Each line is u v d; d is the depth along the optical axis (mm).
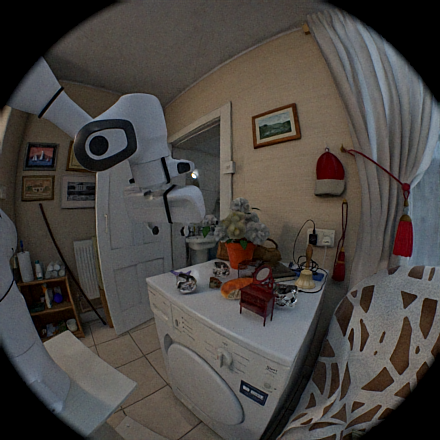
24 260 694
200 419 535
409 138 355
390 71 283
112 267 1188
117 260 1231
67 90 870
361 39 313
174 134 1591
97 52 673
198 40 804
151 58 932
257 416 293
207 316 385
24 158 730
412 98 284
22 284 653
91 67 809
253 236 682
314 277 580
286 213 908
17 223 761
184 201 329
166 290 521
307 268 537
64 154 1041
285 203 907
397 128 350
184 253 1989
